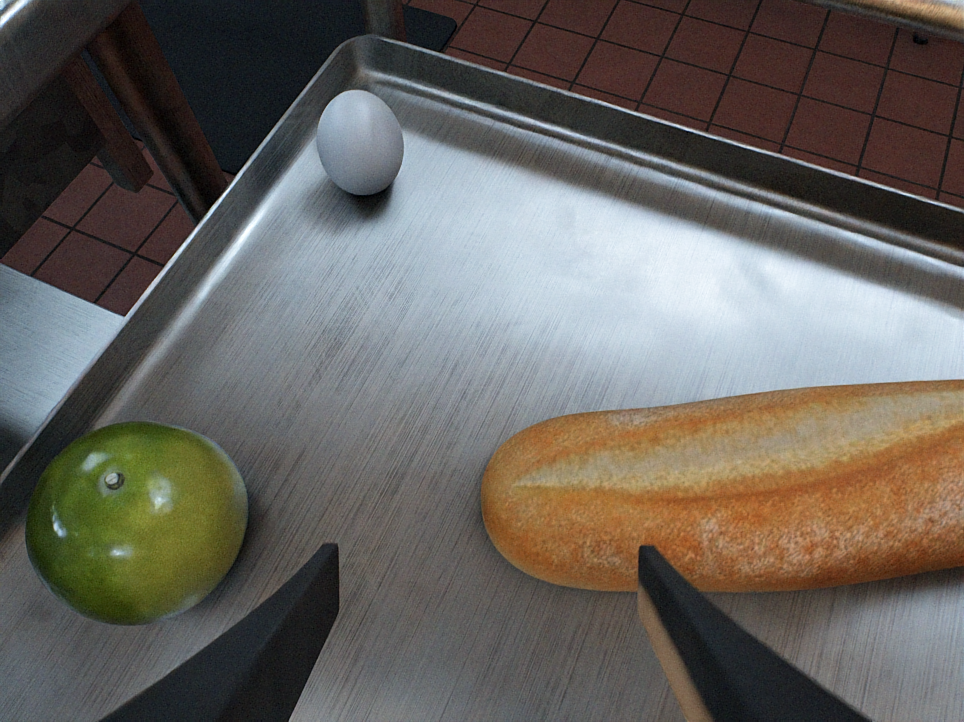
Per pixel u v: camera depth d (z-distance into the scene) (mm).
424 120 392
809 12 1639
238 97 1551
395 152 335
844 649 263
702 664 115
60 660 269
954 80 1526
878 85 1526
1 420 979
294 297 341
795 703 95
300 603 133
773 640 265
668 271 342
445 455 302
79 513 229
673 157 368
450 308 336
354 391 317
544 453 256
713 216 356
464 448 303
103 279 1350
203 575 245
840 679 258
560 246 350
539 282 341
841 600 271
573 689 259
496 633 269
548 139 383
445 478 298
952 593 271
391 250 352
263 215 364
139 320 315
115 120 696
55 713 261
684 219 356
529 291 339
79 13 332
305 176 376
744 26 1623
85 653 270
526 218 359
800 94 1520
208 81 1577
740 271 341
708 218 356
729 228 353
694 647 120
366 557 283
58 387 1000
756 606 271
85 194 1448
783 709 94
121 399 318
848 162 1430
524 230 356
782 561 238
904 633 265
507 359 322
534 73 1572
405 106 397
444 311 335
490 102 391
